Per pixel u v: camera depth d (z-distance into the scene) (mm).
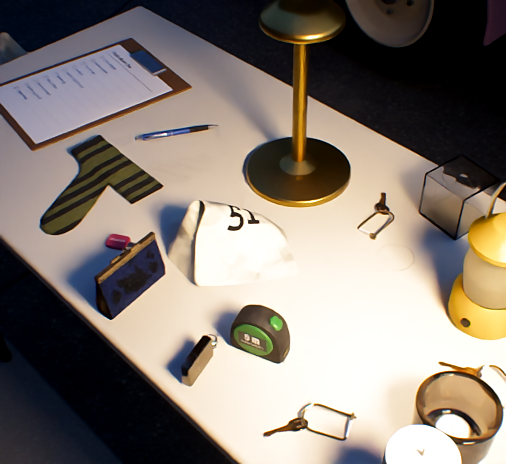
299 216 1152
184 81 1421
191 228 1051
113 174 1216
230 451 870
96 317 1014
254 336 928
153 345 979
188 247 1059
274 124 1324
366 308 1018
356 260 1083
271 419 896
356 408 905
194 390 928
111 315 998
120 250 1105
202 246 1045
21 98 1386
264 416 900
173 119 1340
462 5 2362
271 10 1019
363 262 1080
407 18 2612
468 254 937
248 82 1422
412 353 963
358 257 1087
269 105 1366
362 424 890
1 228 1143
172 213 1161
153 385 950
